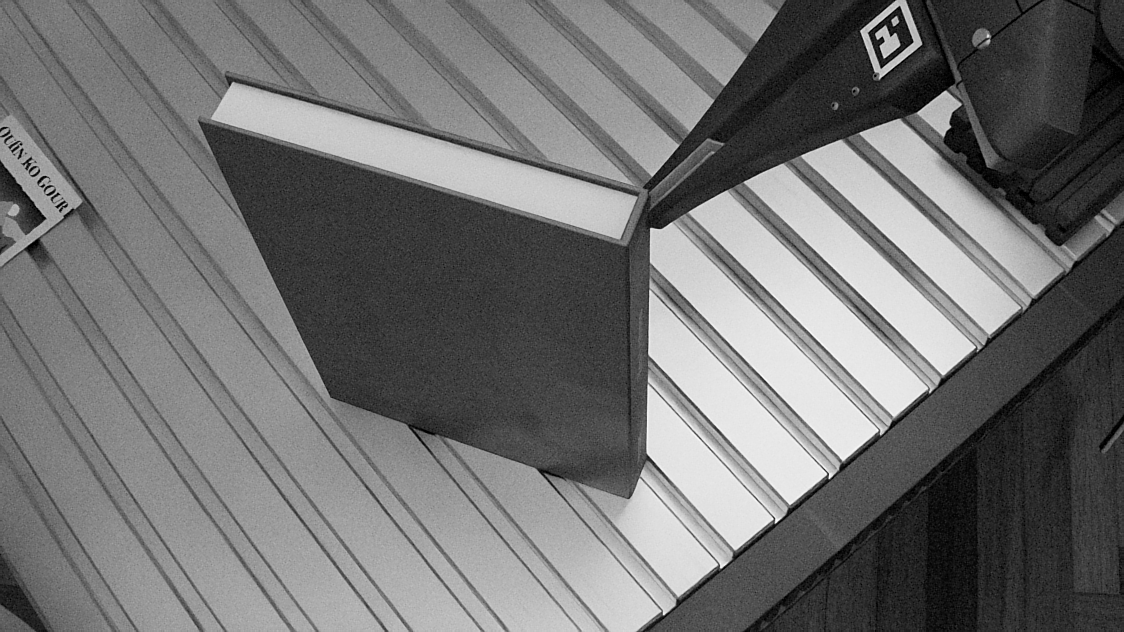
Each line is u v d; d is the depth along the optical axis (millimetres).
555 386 581
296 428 701
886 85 378
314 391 711
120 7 838
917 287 731
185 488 689
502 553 665
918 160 753
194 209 765
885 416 690
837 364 701
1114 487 1491
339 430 712
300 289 592
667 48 809
